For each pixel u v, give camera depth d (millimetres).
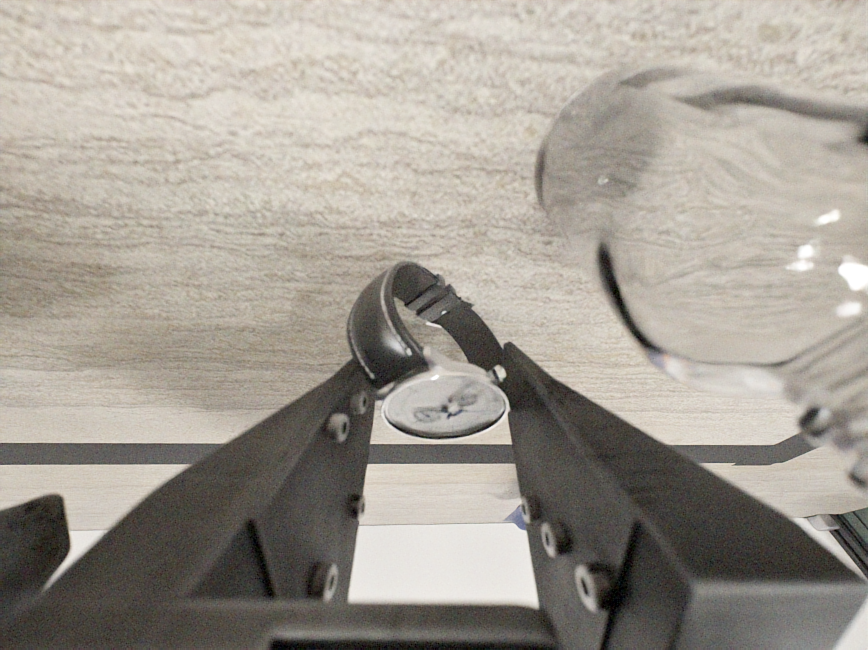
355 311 86
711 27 69
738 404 198
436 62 72
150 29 67
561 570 64
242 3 64
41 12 64
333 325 134
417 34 69
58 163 85
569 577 60
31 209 94
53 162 85
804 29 70
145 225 99
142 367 151
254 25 67
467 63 72
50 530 55
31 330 131
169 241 103
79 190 90
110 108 76
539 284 121
